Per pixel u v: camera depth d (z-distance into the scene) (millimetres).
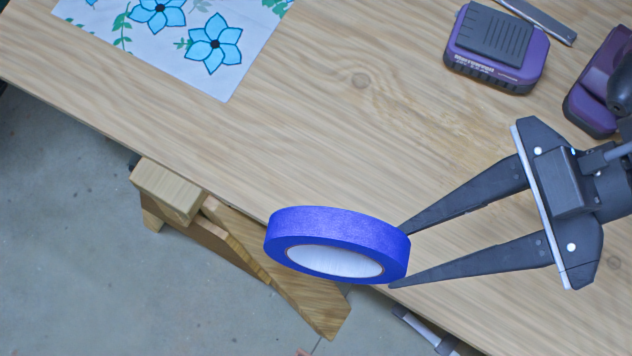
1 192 1635
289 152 842
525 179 512
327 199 838
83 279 1620
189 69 849
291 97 847
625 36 769
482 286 831
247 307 1614
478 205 533
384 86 848
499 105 846
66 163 1639
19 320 1614
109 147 1641
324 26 853
